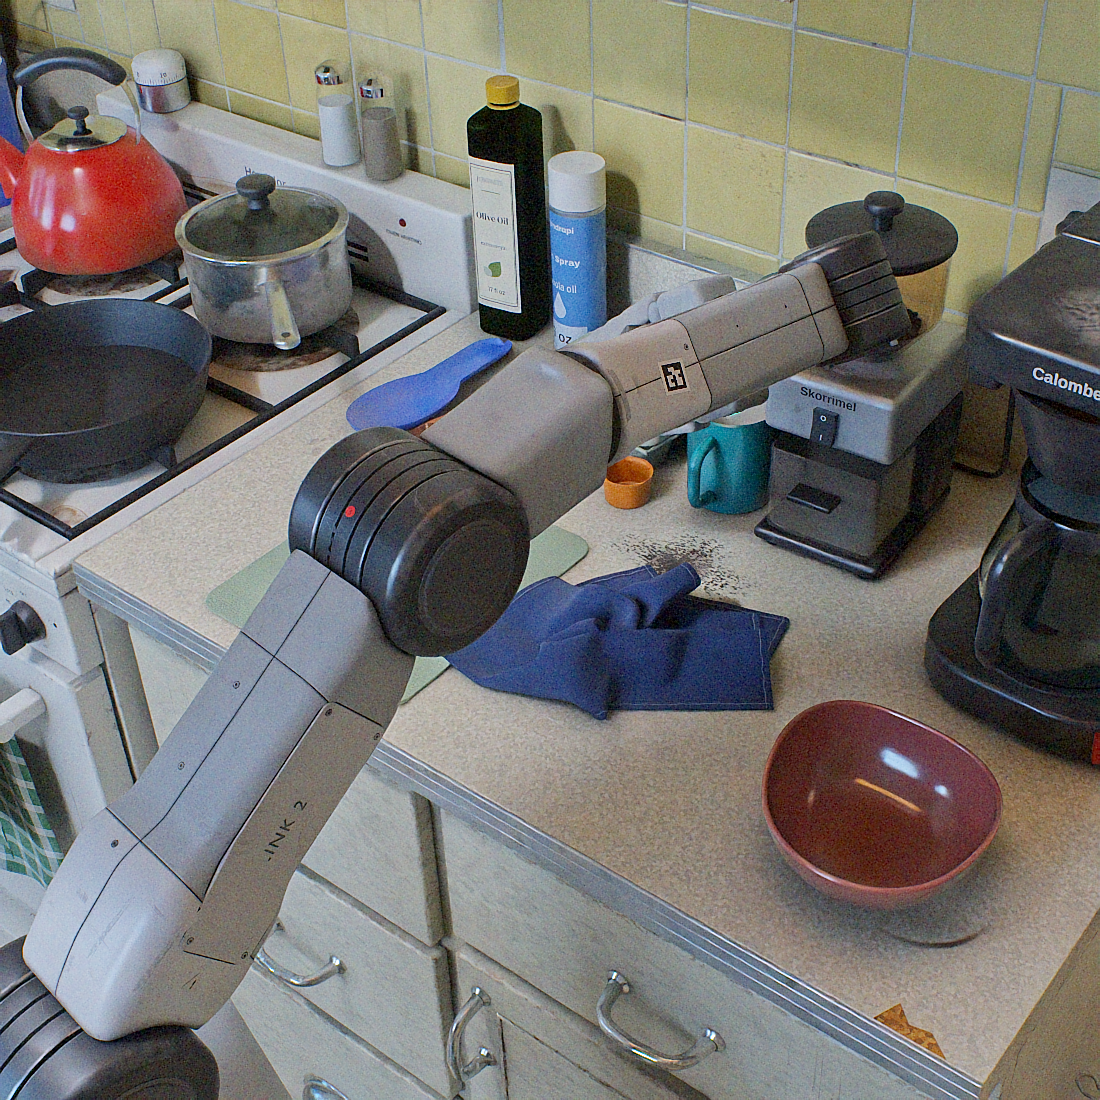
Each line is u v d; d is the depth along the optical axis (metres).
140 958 0.800
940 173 1.362
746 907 1.060
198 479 1.500
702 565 1.352
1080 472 1.047
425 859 1.307
